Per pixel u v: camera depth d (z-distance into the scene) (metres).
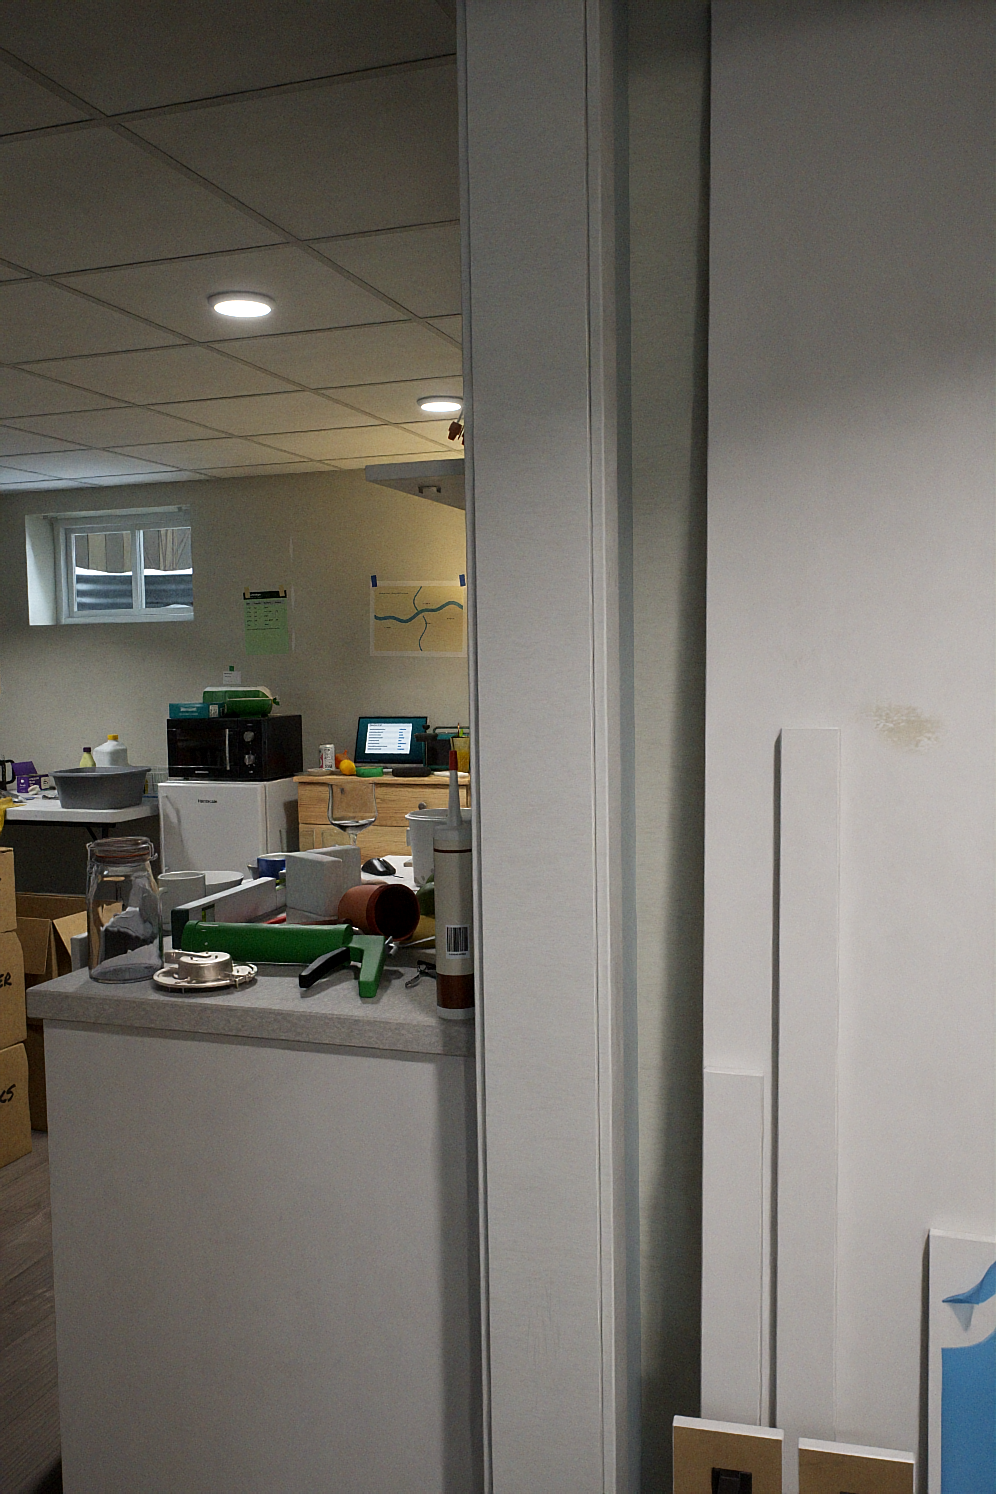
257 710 5.206
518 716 1.289
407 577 5.399
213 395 3.898
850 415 1.285
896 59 1.275
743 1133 1.292
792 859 1.279
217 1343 1.566
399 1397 1.489
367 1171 1.482
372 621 5.464
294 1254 1.522
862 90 1.285
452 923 1.432
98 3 1.581
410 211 2.331
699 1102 1.451
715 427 1.329
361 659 5.494
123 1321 1.609
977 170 1.249
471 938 1.440
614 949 1.302
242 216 2.343
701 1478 1.234
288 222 2.379
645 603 1.431
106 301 2.875
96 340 3.217
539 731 1.283
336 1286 1.506
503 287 1.263
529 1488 1.345
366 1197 1.485
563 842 1.283
